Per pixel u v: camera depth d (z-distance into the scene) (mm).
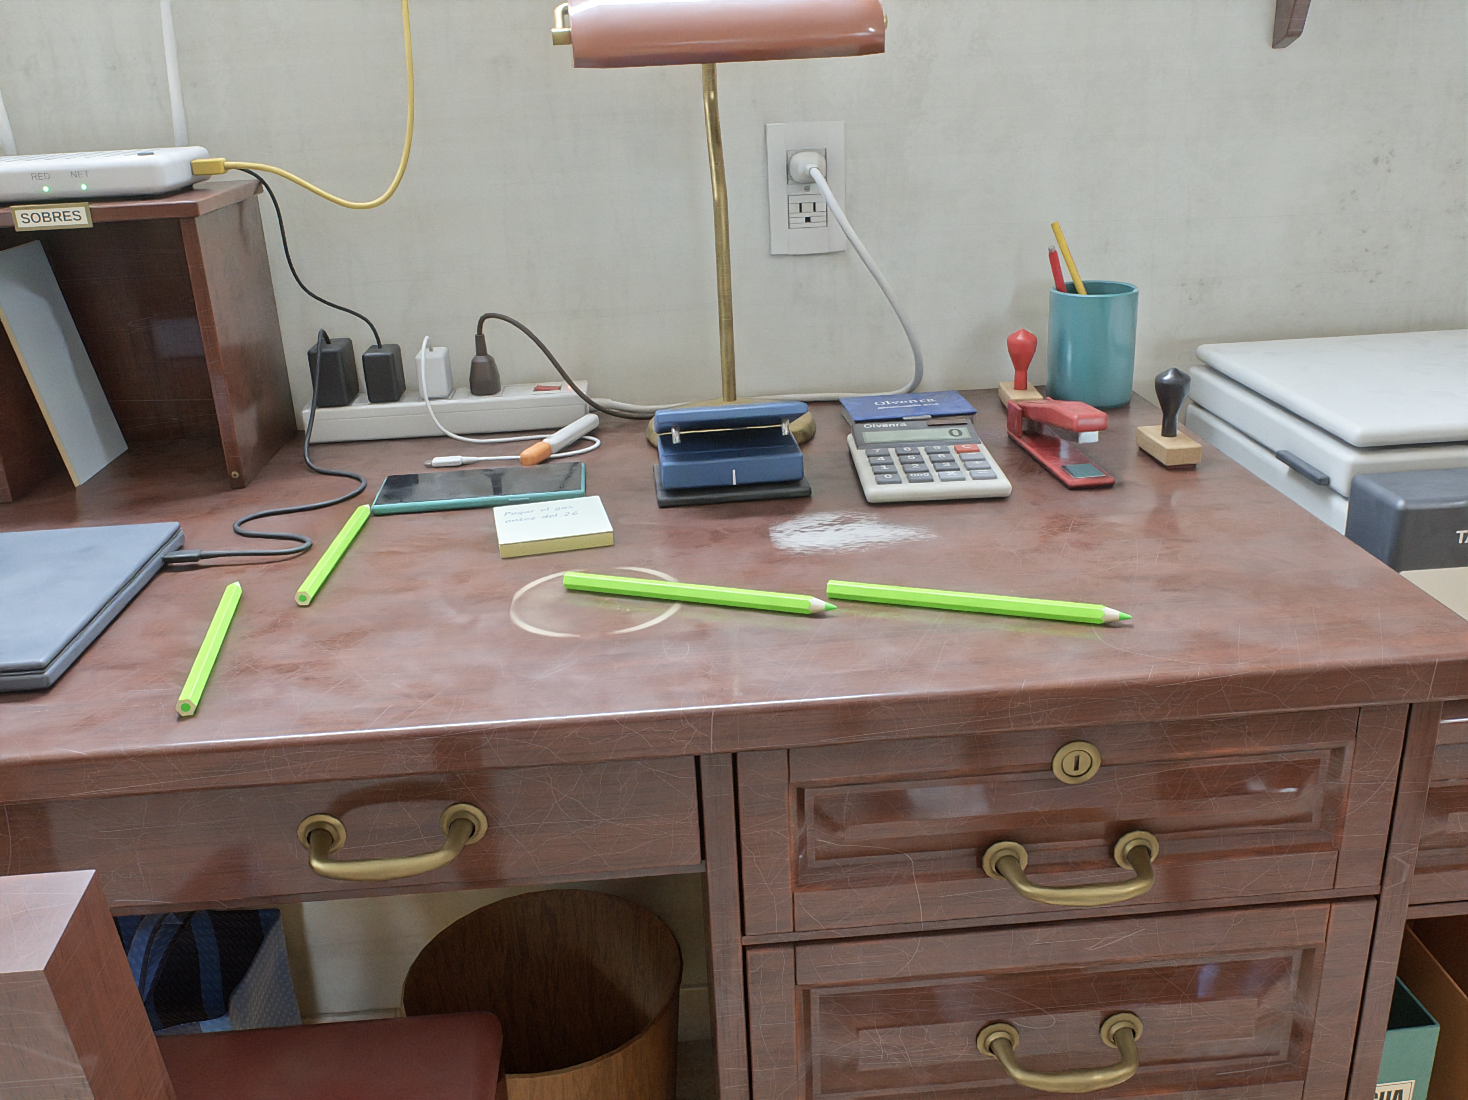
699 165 1154
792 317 1208
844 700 657
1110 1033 767
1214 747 705
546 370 1211
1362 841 734
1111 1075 733
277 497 1006
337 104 1116
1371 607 729
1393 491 870
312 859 660
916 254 1195
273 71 1103
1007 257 1201
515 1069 1323
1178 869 732
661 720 652
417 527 927
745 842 707
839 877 723
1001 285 1210
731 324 1077
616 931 1283
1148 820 721
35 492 1047
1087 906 686
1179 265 1215
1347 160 1190
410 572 845
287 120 1118
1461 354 1091
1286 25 1118
